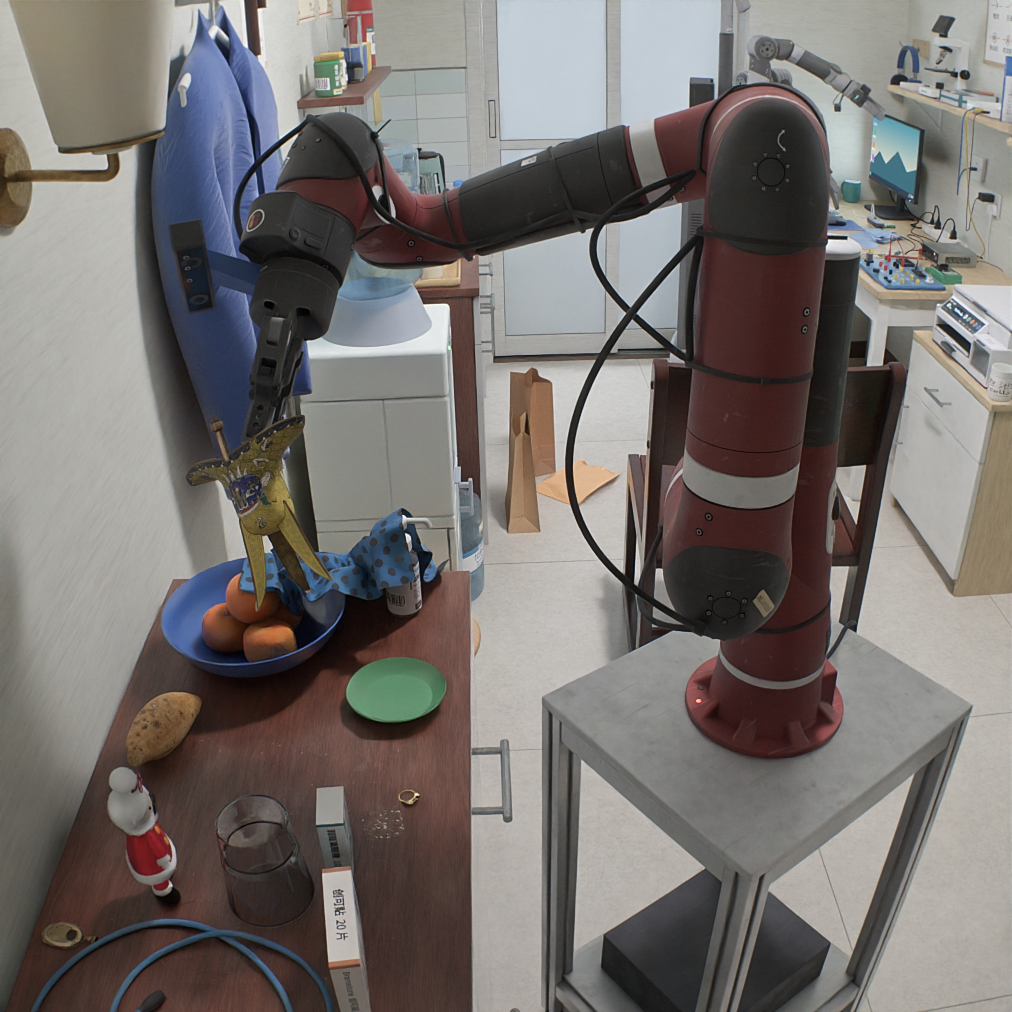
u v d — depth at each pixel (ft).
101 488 3.641
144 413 4.158
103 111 2.544
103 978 2.497
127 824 2.524
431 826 3.026
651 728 4.075
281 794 3.152
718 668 4.060
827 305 3.169
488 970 4.831
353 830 3.015
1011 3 9.201
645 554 7.223
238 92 4.346
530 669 8.414
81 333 3.457
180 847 2.943
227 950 2.606
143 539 4.101
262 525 2.617
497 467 11.609
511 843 6.741
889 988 5.474
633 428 12.415
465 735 3.389
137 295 4.069
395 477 7.235
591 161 3.041
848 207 12.665
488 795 7.154
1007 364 8.078
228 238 4.216
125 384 3.925
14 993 2.426
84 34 2.392
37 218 3.048
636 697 4.250
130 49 2.482
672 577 3.141
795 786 3.735
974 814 6.660
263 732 3.415
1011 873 6.141
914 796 4.344
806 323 2.609
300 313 2.822
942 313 9.038
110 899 2.749
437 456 7.158
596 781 7.240
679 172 2.877
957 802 6.782
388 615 4.012
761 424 2.713
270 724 3.452
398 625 3.951
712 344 2.689
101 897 2.754
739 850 3.473
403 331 6.899
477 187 3.227
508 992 5.669
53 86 2.492
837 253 3.078
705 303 2.671
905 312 9.636
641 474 8.272
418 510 7.374
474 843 3.351
